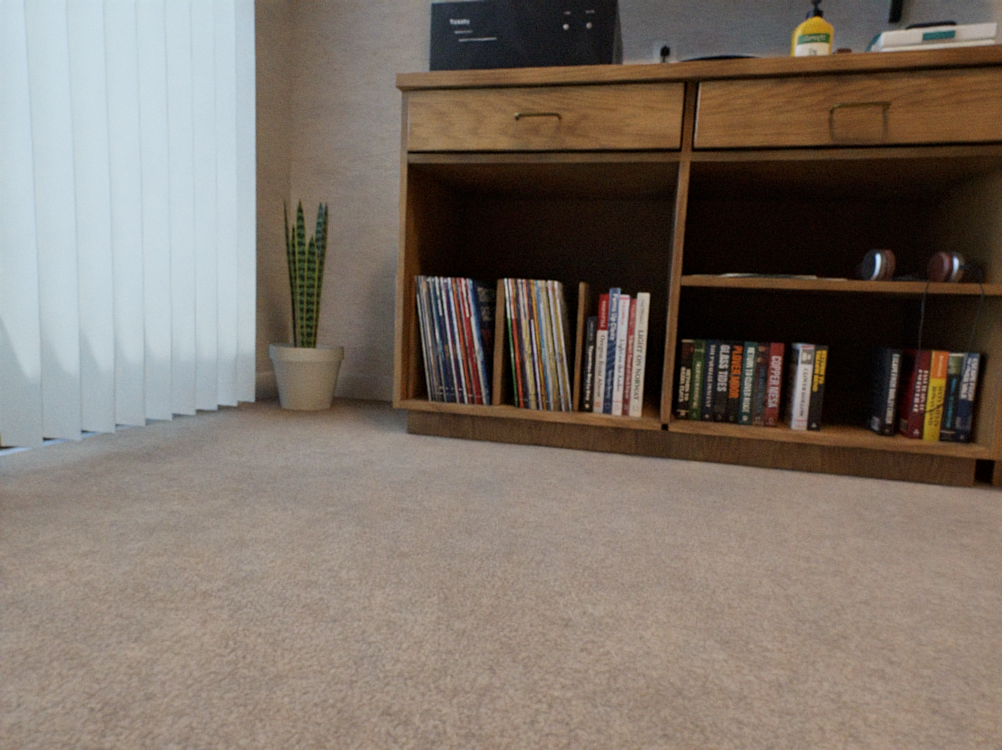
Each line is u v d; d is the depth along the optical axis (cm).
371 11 212.2
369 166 217.1
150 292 152.7
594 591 79.6
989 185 145.0
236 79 178.3
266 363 216.8
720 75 138.1
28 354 121.8
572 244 201.8
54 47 123.9
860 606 79.7
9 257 120.7
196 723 52.6
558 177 167.0
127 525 95.2
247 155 179.6
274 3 209.3
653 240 196.3
